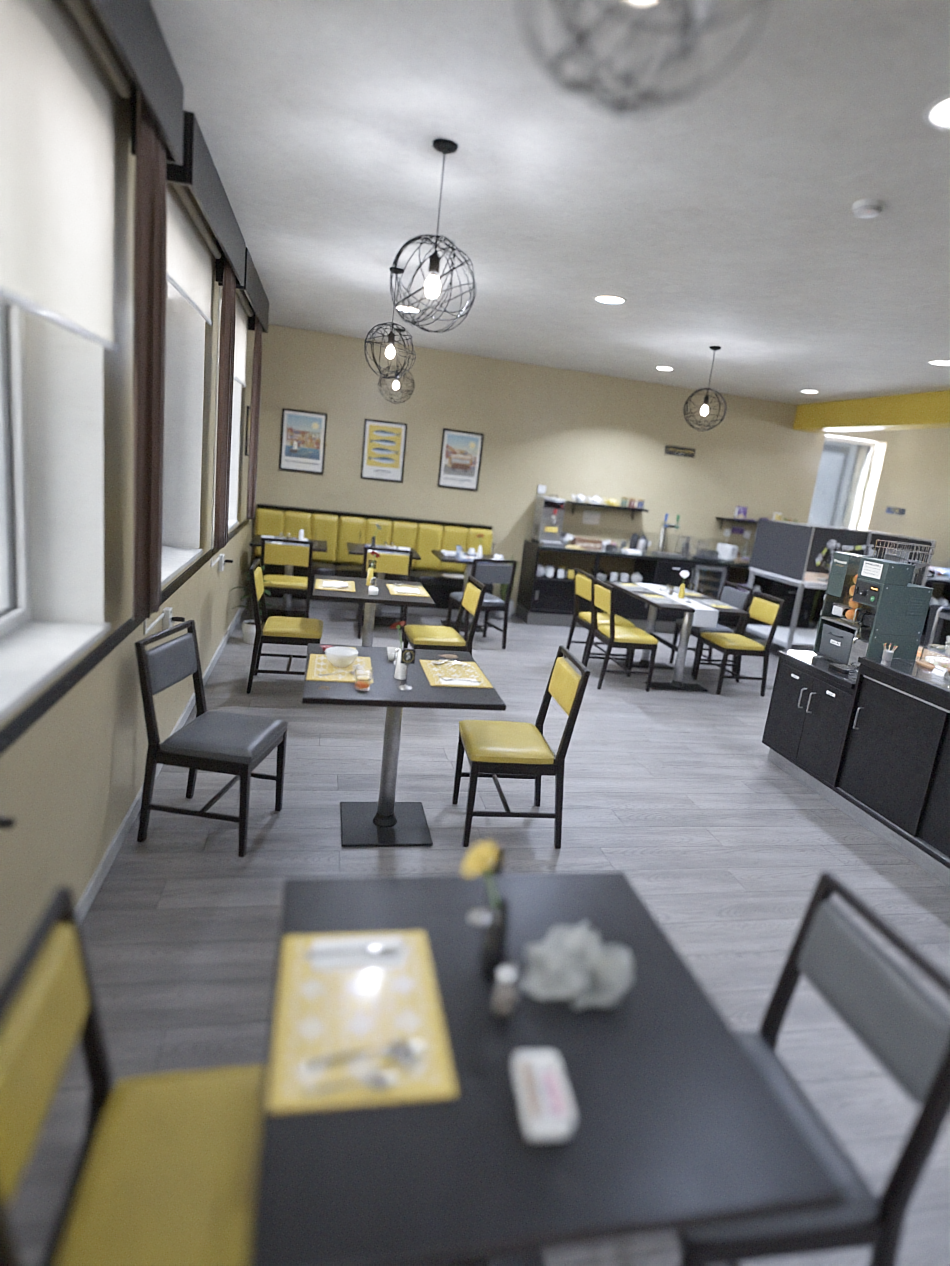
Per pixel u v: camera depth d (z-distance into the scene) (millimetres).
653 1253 1607
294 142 2870
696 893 3067
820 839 3695
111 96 2186
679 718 5388
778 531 7767
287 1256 836
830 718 4147
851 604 4351
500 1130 1026
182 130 2530
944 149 2344
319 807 3429
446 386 7849
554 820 3570
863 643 4187
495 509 8284
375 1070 1096
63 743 2206
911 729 3610
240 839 2924
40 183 1714
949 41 1813
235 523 6064
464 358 7821
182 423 4256
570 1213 922
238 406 6037
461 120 2526
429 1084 1083
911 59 1902
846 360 5849
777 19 1805
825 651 4515
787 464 8935
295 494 7777
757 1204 962
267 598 7580
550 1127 1013
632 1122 1064
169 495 4333
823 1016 2415
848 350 5472
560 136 2560
